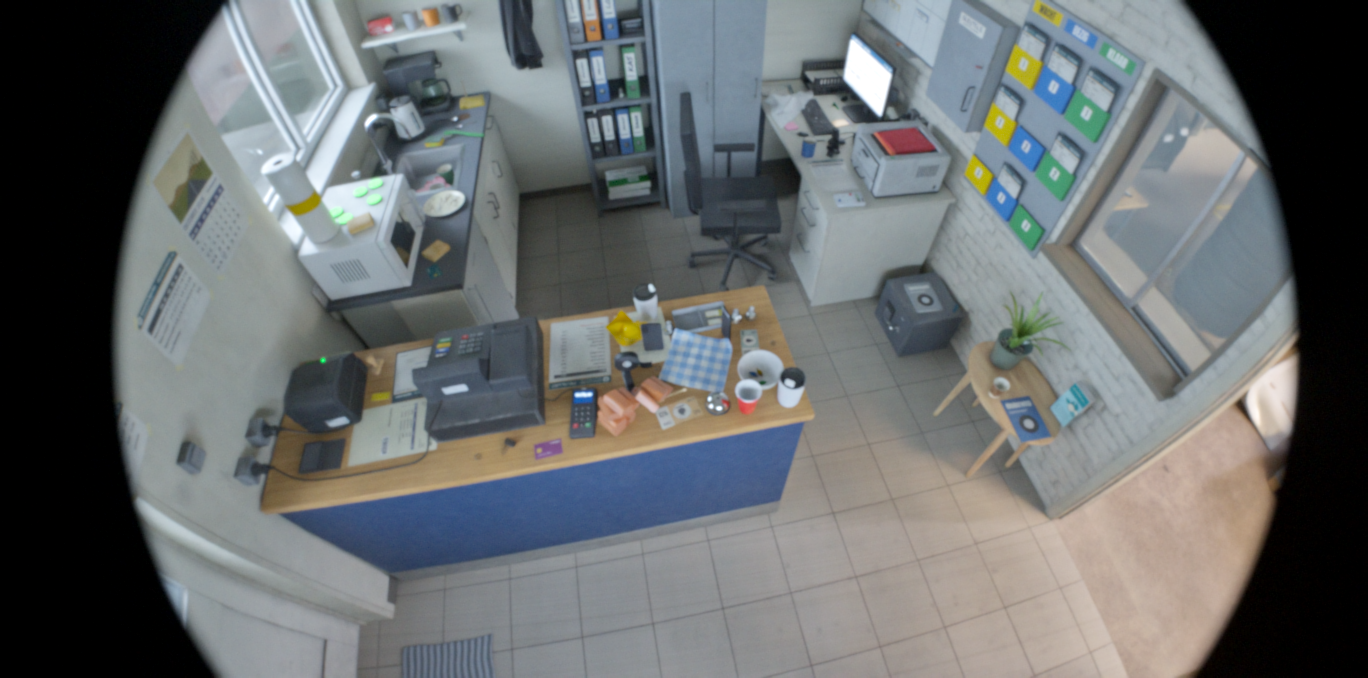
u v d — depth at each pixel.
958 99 2.356
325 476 1.514
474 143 2.762
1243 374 1.330
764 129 3.833
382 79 2.886
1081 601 2.099
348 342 2.194
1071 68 1.749
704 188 3.079
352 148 2.446
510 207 3.391
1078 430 2.106
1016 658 1.977
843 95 3.362
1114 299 1.874
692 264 3.369
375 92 2.775
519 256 3.497
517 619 2.115
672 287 3.302
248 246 1.602
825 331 3.065
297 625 1.675
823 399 2.776
